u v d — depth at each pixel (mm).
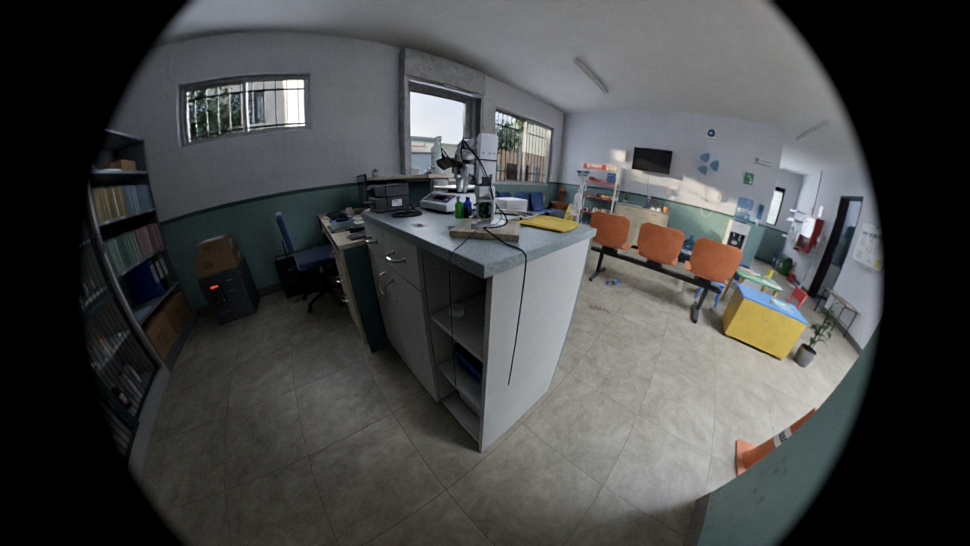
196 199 1133
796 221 2527
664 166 3107
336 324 1566
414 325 837
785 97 883
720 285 1762
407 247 674
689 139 2671
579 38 1535
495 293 465
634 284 2350
